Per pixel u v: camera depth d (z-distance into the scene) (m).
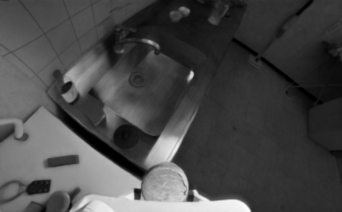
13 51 0.327
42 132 0.427
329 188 1.571
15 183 0.357
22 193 0.348
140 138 0.586
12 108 0.400
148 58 0.971
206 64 0.821
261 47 2.132
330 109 1.706
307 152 1.732
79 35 0.501
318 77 1.937
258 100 1.895
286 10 1.565
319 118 1.787
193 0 1.124
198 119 1.594
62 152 0.419
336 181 1.635
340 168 1.737
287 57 1.997
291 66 2.062
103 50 0.689
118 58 0.720
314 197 1.478
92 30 0.551
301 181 1.531
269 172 1.499
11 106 0.394
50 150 0.412
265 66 2.252
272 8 1.627
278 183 1.463
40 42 0.372
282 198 1.397
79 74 0.618
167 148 0.592
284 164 1.581
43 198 0.356
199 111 1.636
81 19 0.463
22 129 0.378
